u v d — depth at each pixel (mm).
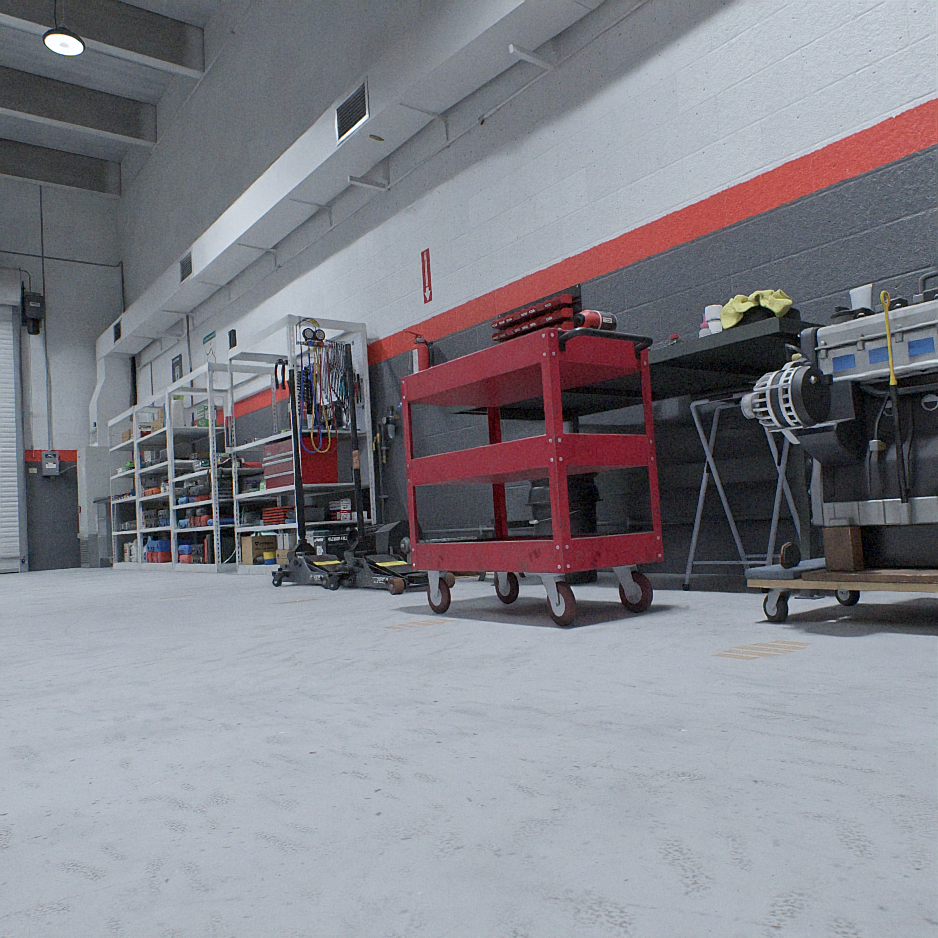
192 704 1472
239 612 3185
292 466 5575
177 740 1215
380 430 5878
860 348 1911
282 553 5863
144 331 9892
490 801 866
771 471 3201
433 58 4536
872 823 744
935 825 730
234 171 8133
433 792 906
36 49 8972
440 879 684
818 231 3141
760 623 2022
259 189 6573
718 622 2086
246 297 7930
